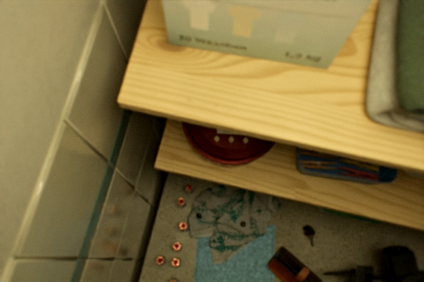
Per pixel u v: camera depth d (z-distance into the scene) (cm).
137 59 46.7
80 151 52.5
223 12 39.1
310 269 118.7
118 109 64.6
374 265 119.2
